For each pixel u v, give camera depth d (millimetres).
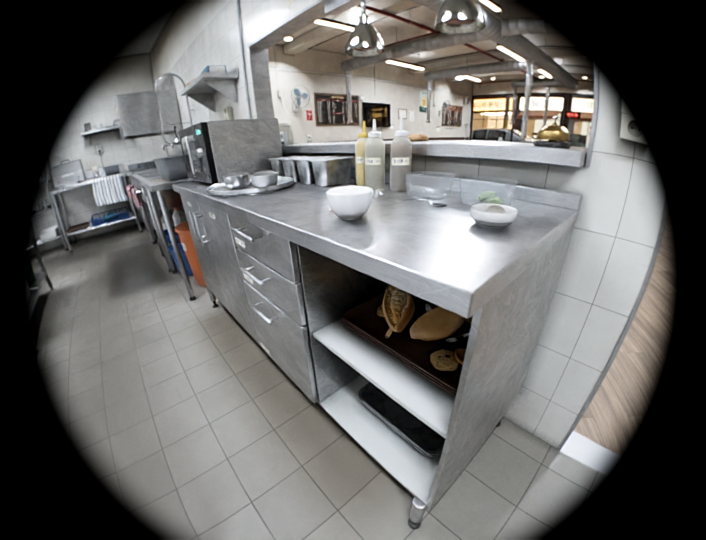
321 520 786
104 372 1361
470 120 9539
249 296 1154
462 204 736
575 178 658
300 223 635
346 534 748
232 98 1852
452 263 409
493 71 5392
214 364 1426
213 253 1396
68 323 1782
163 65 3112
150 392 1251
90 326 1749
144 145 3983
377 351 781
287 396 1233
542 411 935
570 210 667
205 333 1666
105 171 3575
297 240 617
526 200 754
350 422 931
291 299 831
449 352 710
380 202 794
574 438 947
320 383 973
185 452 987
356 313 909
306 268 772
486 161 820
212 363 1433
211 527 752
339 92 5905
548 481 822
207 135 1182
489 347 477
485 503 794
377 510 808
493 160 803
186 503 815
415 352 743
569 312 775
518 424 1031
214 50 1910
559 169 680
